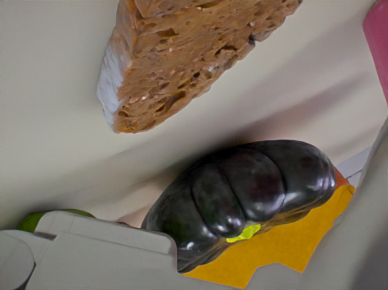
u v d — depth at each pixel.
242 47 0.274
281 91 0.420
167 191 0.461
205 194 0.434
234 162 0.454
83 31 0.234
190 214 0.438
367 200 0.105
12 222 0.412
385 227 0.100
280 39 0.333
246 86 0.378
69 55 0.245
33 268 0.123
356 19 0.358
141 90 0.268
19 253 0.124
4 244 0.125
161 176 0.479
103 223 0.131
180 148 0.434
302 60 0.381
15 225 0.421
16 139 0.295
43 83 0.256
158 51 0.242
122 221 0.560
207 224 0.437
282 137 0.547
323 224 0.674
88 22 0.230
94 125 0.323
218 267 0.703
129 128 0.295
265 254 0.690
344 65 0.432
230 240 0.489
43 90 0.262
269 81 0.389
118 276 0.122
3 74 0.235
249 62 0.343
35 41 0.225
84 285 0.121
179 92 0.295
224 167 0.453
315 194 0.456
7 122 0.274
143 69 0.250
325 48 0.380
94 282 0.121
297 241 0.679
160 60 0.250
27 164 0.330
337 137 0.668
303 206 0.465
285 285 0.125
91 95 0.288
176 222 0.439
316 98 0.479
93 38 0.242
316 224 0.676
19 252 0.124
